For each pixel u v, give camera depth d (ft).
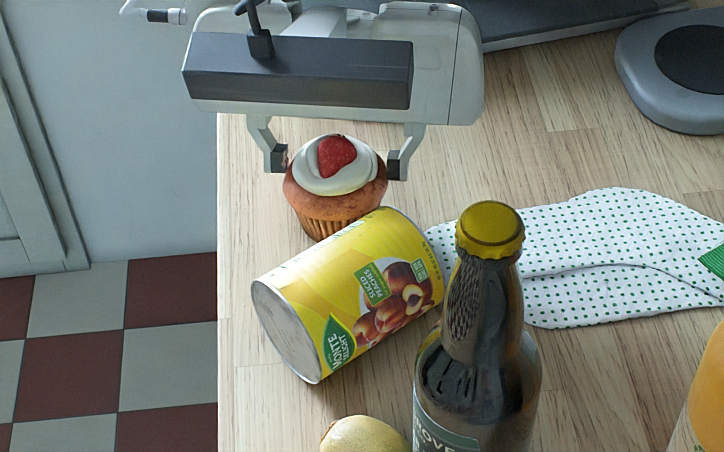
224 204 2.571
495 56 2.927
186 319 6.081
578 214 2.497
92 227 6.174
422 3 2.297
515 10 2.872
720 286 2.323
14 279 6.336
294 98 1.877
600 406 2.141
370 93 1.837
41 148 5.600
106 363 5.888
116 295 6.222
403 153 2.346
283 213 2.543
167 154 5.800
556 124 2.727
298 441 2.110
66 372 5.856
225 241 2.488
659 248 2.402
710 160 2.616
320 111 2.302
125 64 5.314
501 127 2.726
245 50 1.862
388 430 1.978
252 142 2.721
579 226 2.469
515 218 1.493
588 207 2.511
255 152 2.694
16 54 5.176
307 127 2.753
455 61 2.204
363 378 2.208
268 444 2.108
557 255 2.400
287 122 2.769
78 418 5.647
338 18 2.053
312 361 2.090
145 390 5.755
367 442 1.941
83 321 6.097
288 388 2.198
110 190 5.963
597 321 2.280
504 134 2.708
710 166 2.602
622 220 2.479
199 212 6.167
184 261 6.386
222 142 2.725
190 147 5.777
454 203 2.546
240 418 2.152
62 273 6.355
